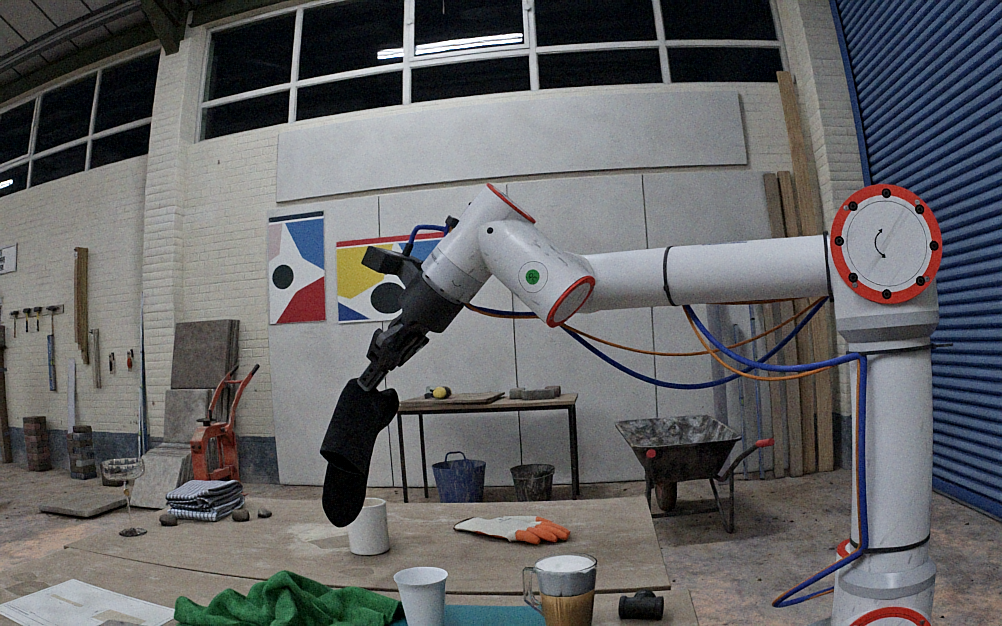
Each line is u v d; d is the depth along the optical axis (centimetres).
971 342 325.4
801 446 468.9
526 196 520.2
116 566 97.6
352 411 86.9
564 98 518.4
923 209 55.1
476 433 520.5
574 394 470.4
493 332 520.6
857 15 424.3
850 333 60.9
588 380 513.4
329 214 534.8
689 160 508.7
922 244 55.3
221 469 397.6
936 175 350.3
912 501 56.9
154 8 492.8
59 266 567.7
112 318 558.6
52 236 569.8
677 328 508.0
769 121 506.6
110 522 377.8
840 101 472.2
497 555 115.0
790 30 505.5
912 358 57.3
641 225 511.8
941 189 345.6
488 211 80.5
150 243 537.3
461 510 150.0
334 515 85.8
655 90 515.4
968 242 320.0
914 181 383.0
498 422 519.1
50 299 568.4
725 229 505.9
